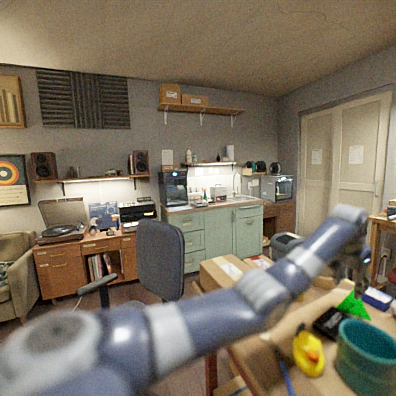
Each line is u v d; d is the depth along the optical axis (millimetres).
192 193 2545
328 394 381
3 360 165
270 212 2738
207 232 2245
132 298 1948
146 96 2334
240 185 2999
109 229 2099
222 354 1318
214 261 768
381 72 1823
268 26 1455
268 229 3031
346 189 2267
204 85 2547
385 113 1843
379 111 1892
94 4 1184
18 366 160
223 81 2442
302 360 429
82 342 192
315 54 1860
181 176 2446
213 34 1531
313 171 2698
